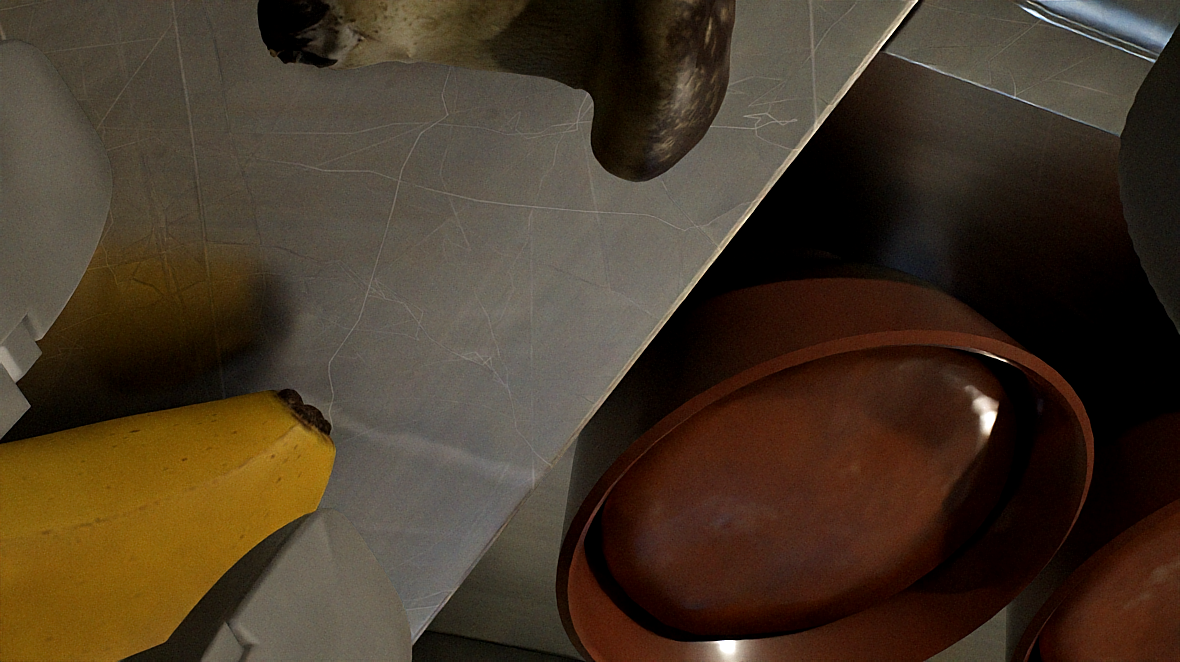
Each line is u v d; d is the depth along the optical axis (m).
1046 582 0.519
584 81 0.370
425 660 0.543
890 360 0.471
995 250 0.514
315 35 0.358
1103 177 0.508
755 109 0.411
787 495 0.487
